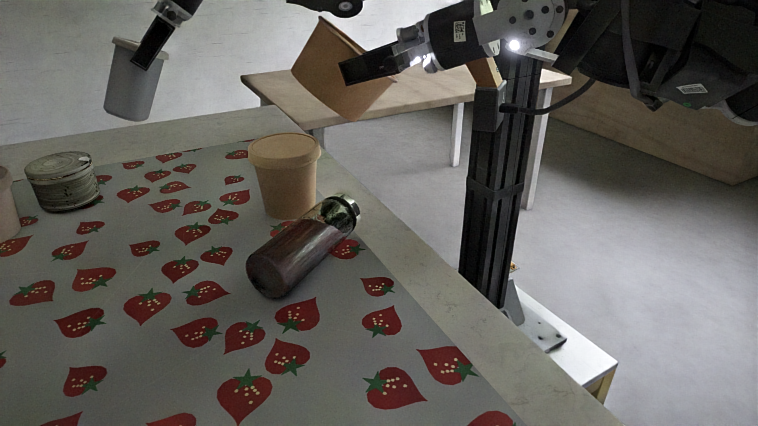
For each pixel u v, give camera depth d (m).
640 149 2.915
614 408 1.291
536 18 0.390
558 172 2.637
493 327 0.493
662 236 2.057
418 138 3.097
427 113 3.553
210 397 0.415
